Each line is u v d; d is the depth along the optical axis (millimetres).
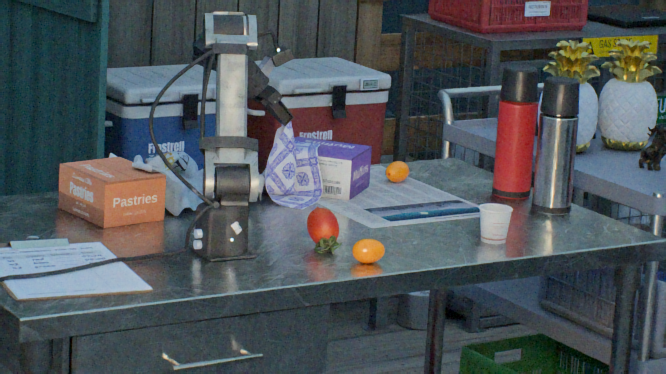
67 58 4836
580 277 4090
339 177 3612
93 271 3037
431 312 4033
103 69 4722
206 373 2997
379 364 5271
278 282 3052
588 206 5779
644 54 4268
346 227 3418
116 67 5400
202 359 2987
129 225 3344
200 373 2991
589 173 3917
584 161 4129
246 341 3025
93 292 2926
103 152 4771
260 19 5622
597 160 4147
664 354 3910
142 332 2918
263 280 3058
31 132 5016
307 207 3546
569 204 3607
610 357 3532
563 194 3589
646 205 3766
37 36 4948
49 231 3274
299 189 3637
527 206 3654
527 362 4592
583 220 3571
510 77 3662
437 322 4033
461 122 4386
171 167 3138
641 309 3927
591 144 4312
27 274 2974
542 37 5533
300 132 5310
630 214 6025
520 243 3379
